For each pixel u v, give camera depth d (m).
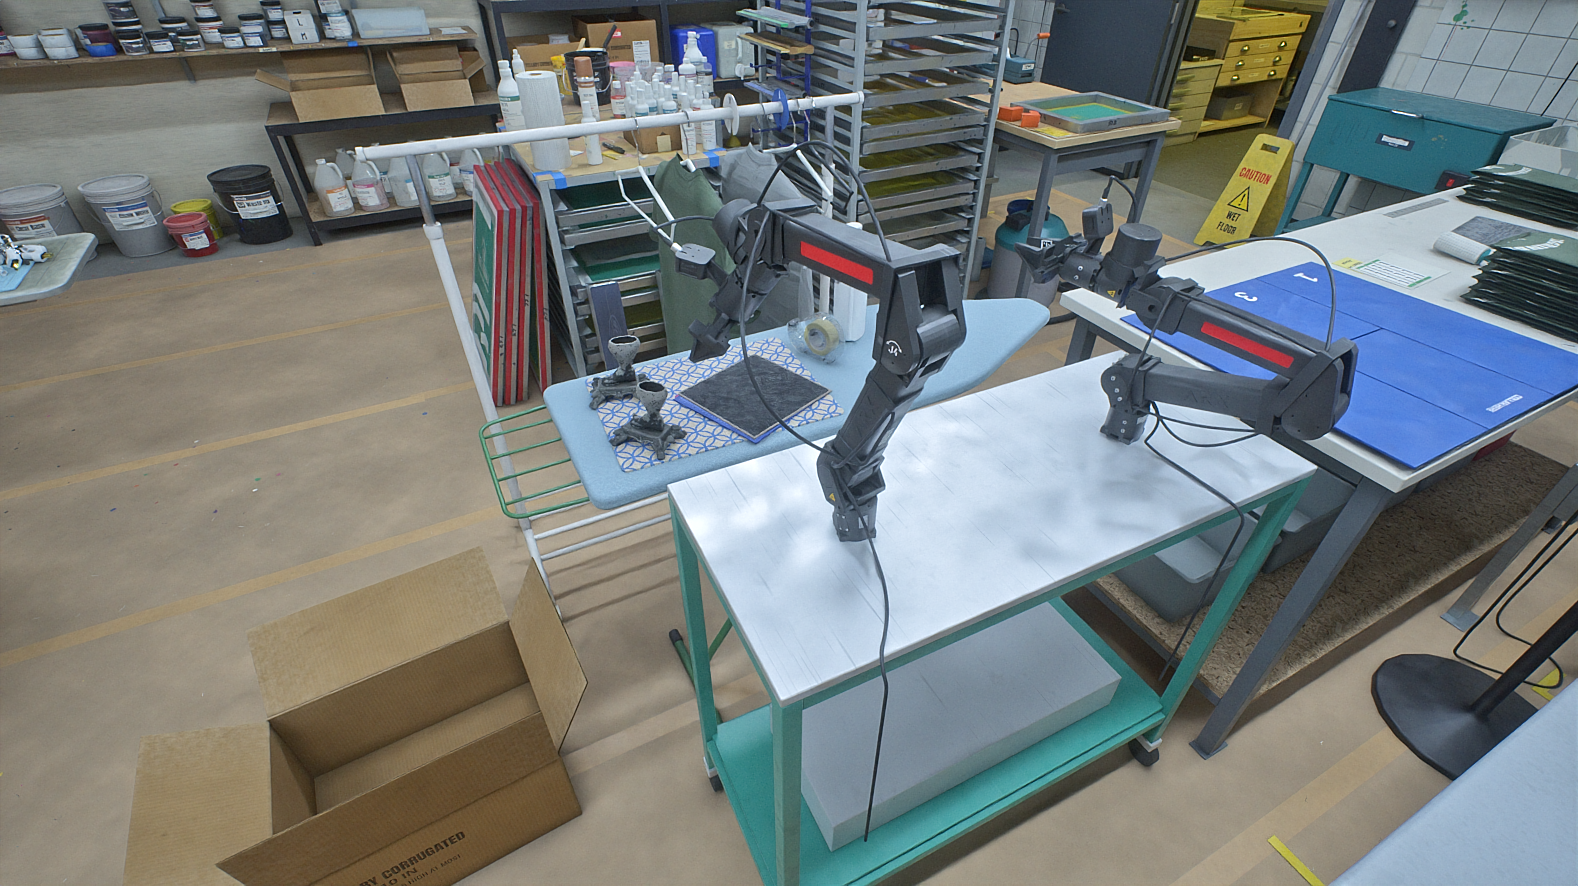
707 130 2.550
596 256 2.906
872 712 1.447
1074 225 4.488
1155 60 4.740
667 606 2.064
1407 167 3.313
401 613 1.661
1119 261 1.074
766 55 3.153
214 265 3.931
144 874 1.189
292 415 2.807
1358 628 1.770
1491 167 2.166
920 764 1.360
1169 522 1.049
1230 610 1.359
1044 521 1.049
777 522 1.044
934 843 1.358
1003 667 1.533
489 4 3.969
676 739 1.739
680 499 1.082
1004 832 1.570
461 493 2.448
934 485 1.112
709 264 0.976
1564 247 1.538
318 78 4.002
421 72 4.195
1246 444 1.200
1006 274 3.372
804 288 1.735
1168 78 4.872
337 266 3.930
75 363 3.107
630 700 1.822
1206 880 1.495
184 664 1.900
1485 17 3.334
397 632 1.642
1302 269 1.771
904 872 1.505
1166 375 1.101
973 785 1.431
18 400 2.879
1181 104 5.679
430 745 1.719
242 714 1.785
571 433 1.258
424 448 2.645
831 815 1.284
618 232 2.529
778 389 1.355
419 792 1.261
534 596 1.608
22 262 1.742
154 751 1.357
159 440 2.674
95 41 3.532
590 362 2.751
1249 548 1.274
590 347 2.723
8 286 1.656
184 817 1.285
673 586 2.124
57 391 2.932
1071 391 1.326
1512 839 0.385
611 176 2.395
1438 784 1.661
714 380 1.379
